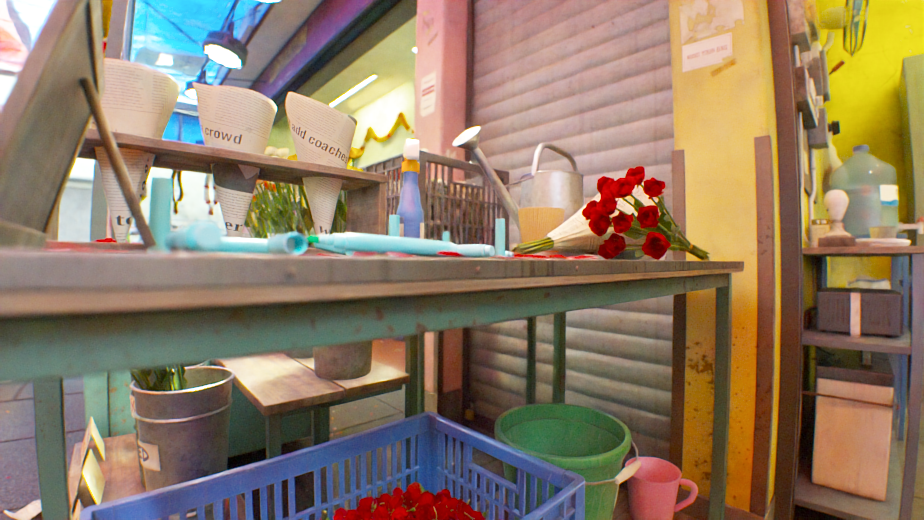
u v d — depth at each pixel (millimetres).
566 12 1469
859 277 2276
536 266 331
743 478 870
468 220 1141
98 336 157
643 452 1208
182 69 3805
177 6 2790
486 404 1718
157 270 156
